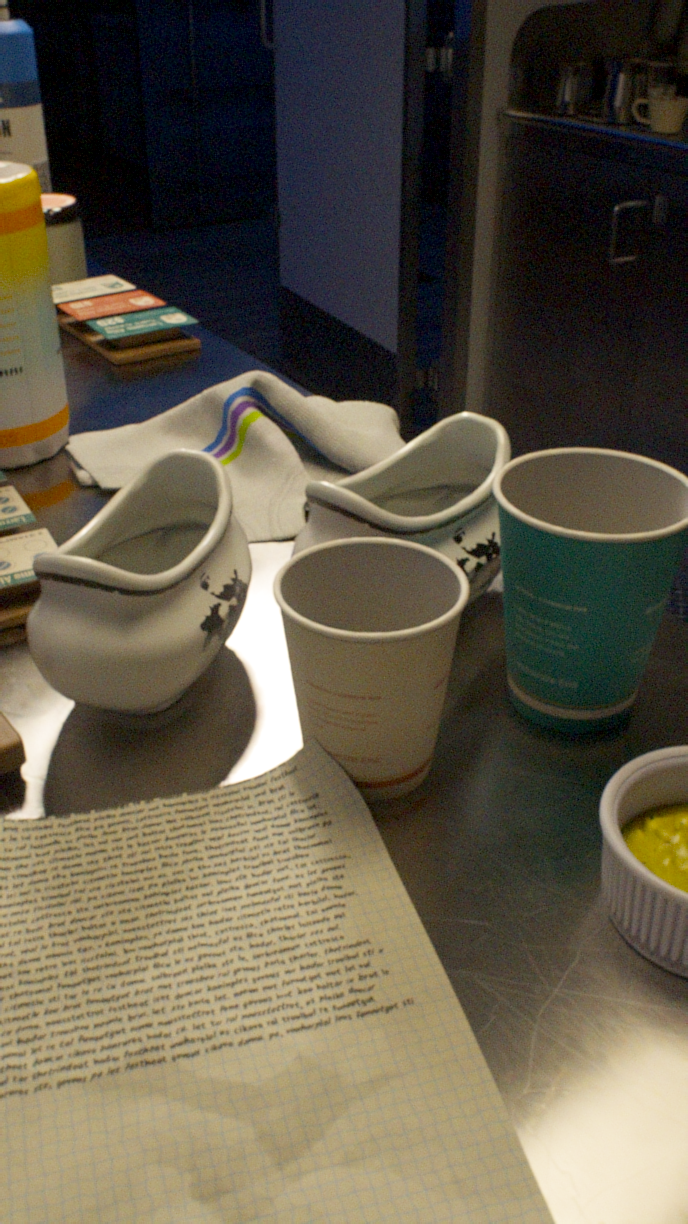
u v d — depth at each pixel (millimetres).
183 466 561
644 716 526
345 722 450
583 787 483
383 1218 319
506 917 419
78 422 843
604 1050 368
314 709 456
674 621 598
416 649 429
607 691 501
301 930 414
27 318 725
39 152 1126
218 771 493
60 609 476
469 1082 358
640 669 506
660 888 374
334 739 458
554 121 2274
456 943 409
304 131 3036
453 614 432
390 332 2859
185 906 424
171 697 512
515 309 2569
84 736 515
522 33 2361
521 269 2512
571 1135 342
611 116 2264
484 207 2534
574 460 522
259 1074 361
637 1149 337
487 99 2409
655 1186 327
